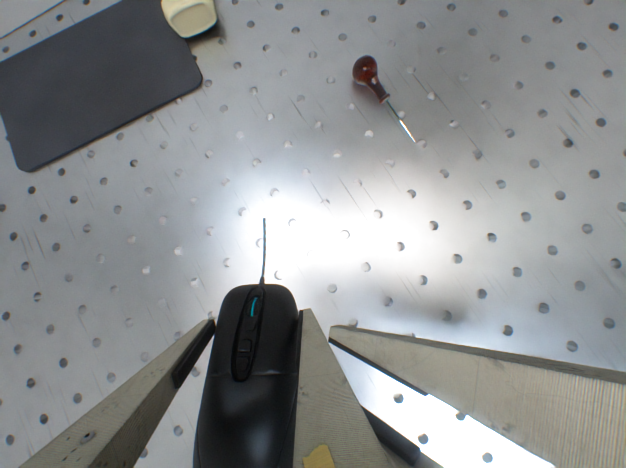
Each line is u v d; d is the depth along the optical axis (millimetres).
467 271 285
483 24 324
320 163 315
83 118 344
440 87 317
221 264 307
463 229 291
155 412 70
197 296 304
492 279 282
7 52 381
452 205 296
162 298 312
